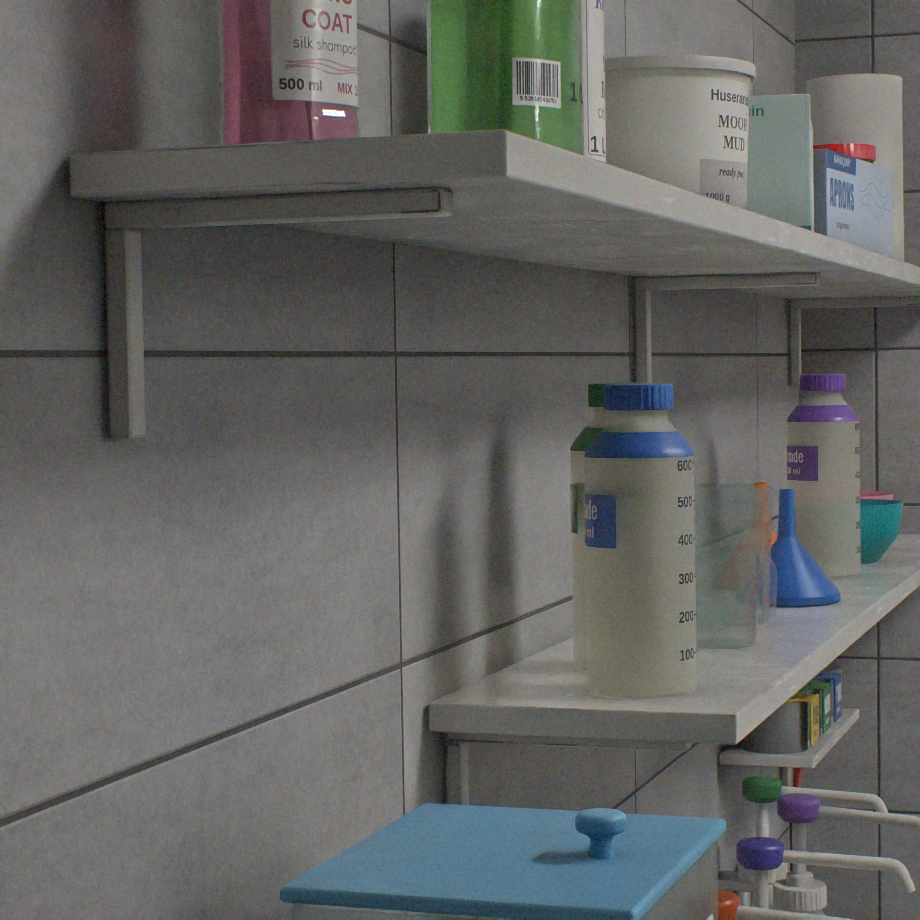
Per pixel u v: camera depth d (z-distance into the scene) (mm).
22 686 916
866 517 2255
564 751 1714
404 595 1364
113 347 980
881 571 2208
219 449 1104
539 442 1649
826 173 1979
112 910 992
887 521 2267
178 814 1058
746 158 1484
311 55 975
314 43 976
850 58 2708
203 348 1086
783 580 1910
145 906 1024
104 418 986
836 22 2712
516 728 1377
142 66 1022
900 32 2686
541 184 930
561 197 995
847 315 2725
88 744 971
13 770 909
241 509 1129
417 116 1388
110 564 992
